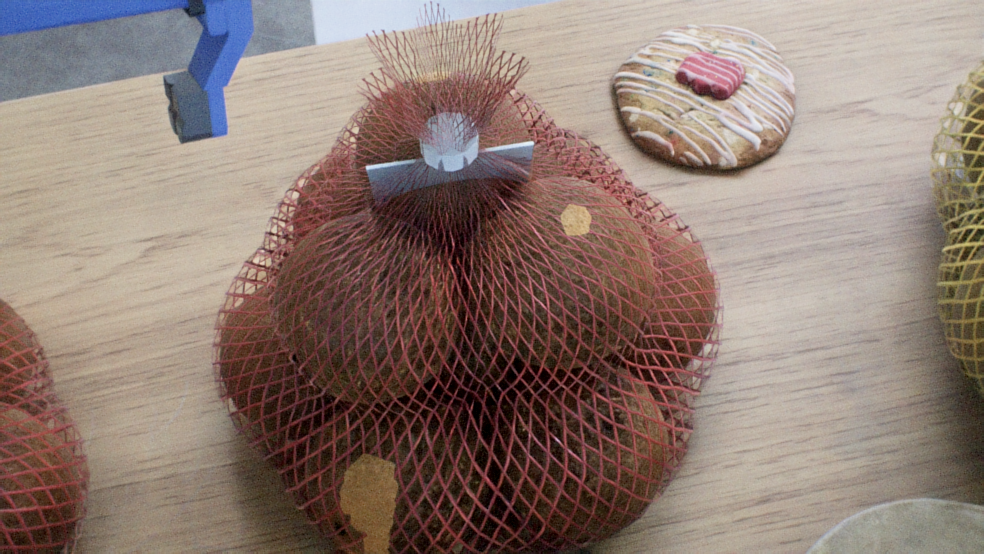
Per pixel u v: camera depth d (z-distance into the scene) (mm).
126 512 557
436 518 486
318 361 465
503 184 461
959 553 498
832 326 593
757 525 540
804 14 708
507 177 501
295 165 664
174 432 578
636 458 490
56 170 669
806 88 677
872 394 572
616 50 699
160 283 625
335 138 673
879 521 508
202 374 595
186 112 385
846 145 654
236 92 695
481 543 536
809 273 611
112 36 1831
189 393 589
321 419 528
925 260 612
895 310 597
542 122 541
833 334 591
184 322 611
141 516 555
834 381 577
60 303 621
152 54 1806
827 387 575
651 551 535
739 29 691
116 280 627
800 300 602
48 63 1806
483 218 507
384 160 483
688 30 690
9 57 1816
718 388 578
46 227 648
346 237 469
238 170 663
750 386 577
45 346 607
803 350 587
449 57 702
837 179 642
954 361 580
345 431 488
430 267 472
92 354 604
